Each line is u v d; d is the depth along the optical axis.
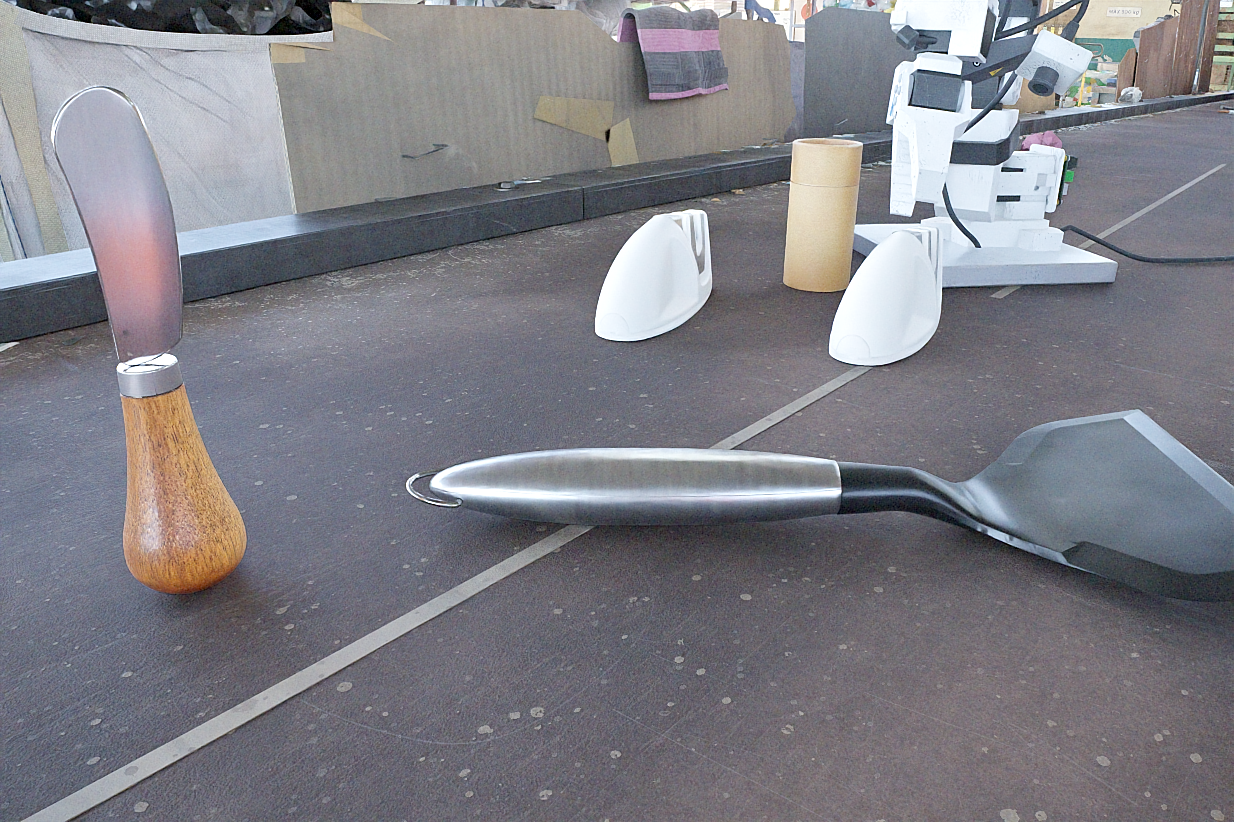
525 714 0.235
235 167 1.562
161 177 0.247
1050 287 0.662
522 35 0.912
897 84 0.547
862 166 1.344
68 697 0.237
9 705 0.233
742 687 0.245
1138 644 0.260
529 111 0.940
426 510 0.338
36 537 0.316
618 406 0.437
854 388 0.461
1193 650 0.257
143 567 0.270
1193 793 0.206
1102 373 0.484
